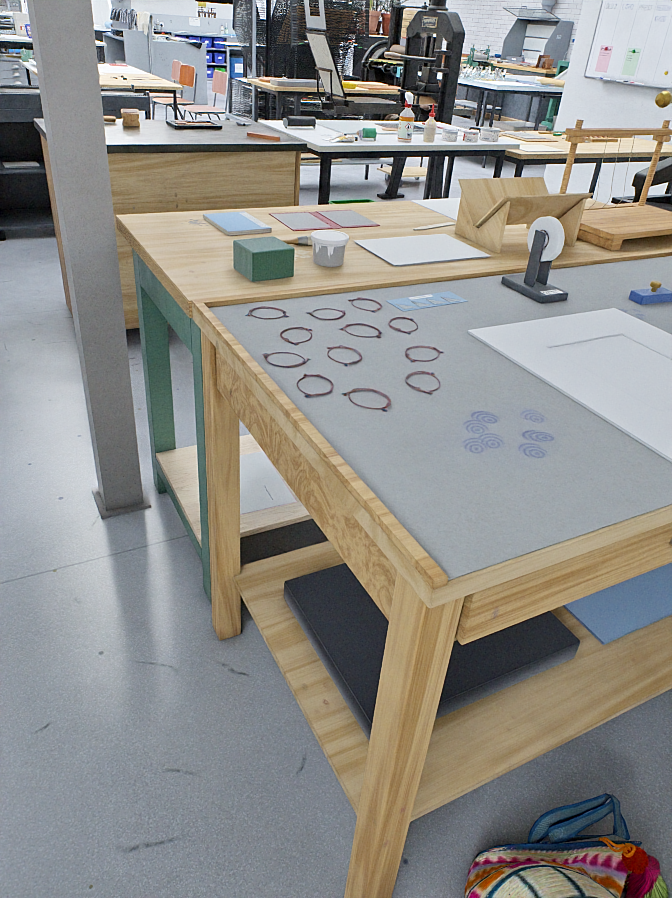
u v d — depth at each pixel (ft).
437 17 17.028
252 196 10.298
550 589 2.782
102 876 4.156
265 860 4.300
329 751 4.195
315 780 4.773
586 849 4.222
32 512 7.020
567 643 4.838
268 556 6.703
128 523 6.978
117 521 6.993
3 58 27.544
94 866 4.201
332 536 3.184
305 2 16.167
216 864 4.260
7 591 6.073
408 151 10.974
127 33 33.767
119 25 38.960
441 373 3.748
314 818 4.547
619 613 5.347
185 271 4.886
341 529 3.074
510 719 4.481
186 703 5.227
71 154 5.229
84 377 6.407
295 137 10.703
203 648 5.687
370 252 5.607
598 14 19.970
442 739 4.320
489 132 11.580
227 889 4.143
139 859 4.253
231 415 4.624
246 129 10.909
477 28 51.537
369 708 4.267
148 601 6.089
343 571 5.307
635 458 3.126
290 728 5.107
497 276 5.298
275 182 10.352
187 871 4.214
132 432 6.727
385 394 3.467
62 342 10.505
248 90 30.364
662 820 4.703
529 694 4.661
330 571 5.296
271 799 4.636
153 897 4.078
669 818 4.719
